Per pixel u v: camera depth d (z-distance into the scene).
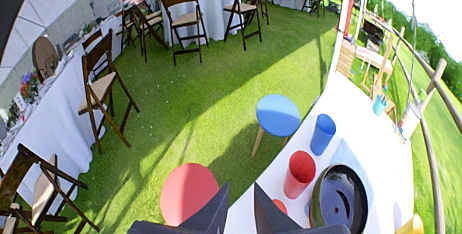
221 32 2.257
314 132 0.375
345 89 0.570
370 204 0.254
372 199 0.260
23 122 0.311
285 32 2.450
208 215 0.077
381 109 0.411
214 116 1.310
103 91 0.908
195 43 2.326
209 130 1.222
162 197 0.593
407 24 5.683
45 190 0.358
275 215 0.073
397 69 1.929
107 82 0.980
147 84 1.745
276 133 0.761
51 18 2.498
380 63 1.566
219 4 2.028
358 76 1.624
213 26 2.210
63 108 0.717
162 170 1.024
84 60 0.611
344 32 0.844
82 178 0.940
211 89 1.538
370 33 2.919
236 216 0.324
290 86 1.493
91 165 1.038
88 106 0.799
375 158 0.332
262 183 0.367
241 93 1.466
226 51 2.041
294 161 0.330
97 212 0.773
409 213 0.167
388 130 0.388
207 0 1.993
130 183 0.954
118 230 0.725
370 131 0.407
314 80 1.549
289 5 3.953
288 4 3.962
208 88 1.553
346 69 1.220
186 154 1.100
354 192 0.270
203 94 1.479
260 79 1.588
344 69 1.244
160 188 0.939
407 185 0.222
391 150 0.330
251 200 0.344
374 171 0.307
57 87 0.642
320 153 0.379
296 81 1.543
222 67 1.782
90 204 0.800
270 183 0.364
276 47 2.069
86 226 0.678
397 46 1.752
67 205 0.734
